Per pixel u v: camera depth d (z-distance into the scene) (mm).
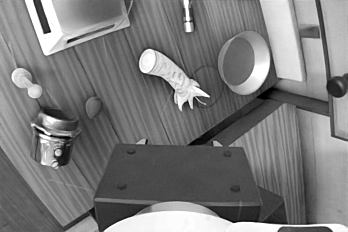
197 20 455
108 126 418
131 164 199
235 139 517
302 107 583
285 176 640
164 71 413
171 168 197
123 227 130
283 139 596
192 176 189
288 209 694
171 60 448
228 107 540
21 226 1271
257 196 171
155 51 401
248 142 534
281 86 629
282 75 581
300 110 623
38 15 314
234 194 173
